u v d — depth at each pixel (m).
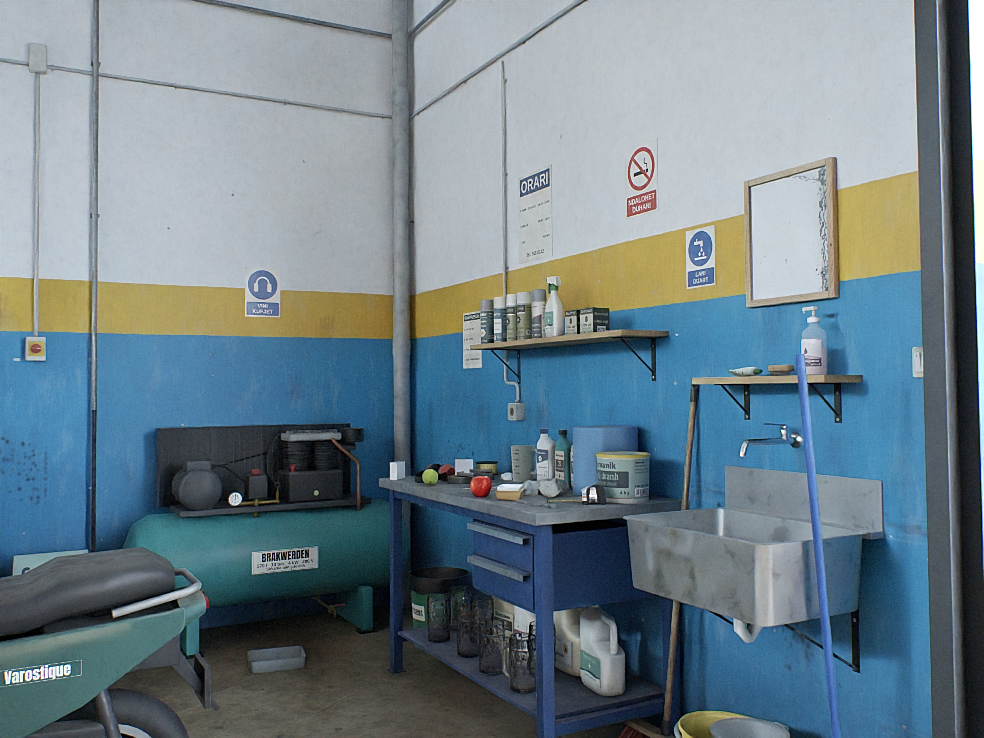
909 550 2.440
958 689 2.272
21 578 2.361
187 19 4.933
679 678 3.214
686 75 3.261
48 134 4.584
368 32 5.383
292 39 5.211
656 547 2.693
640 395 3.482
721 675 3.075
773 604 2.331
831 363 2.676
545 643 2.954
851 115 2.620
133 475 4.721
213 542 4.404
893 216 2.493
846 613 2.621
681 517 2.941
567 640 3.450
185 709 3.626
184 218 4.889
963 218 2.304
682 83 3.280
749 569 2.355
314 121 5.257
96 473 4.637
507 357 4.411
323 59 5.296
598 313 3.450
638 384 3.494
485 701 3.689
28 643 2.184
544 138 4.123
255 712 3.585
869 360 2.558
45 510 4.519
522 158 4.299
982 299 2.292
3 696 2.155
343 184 5.329
